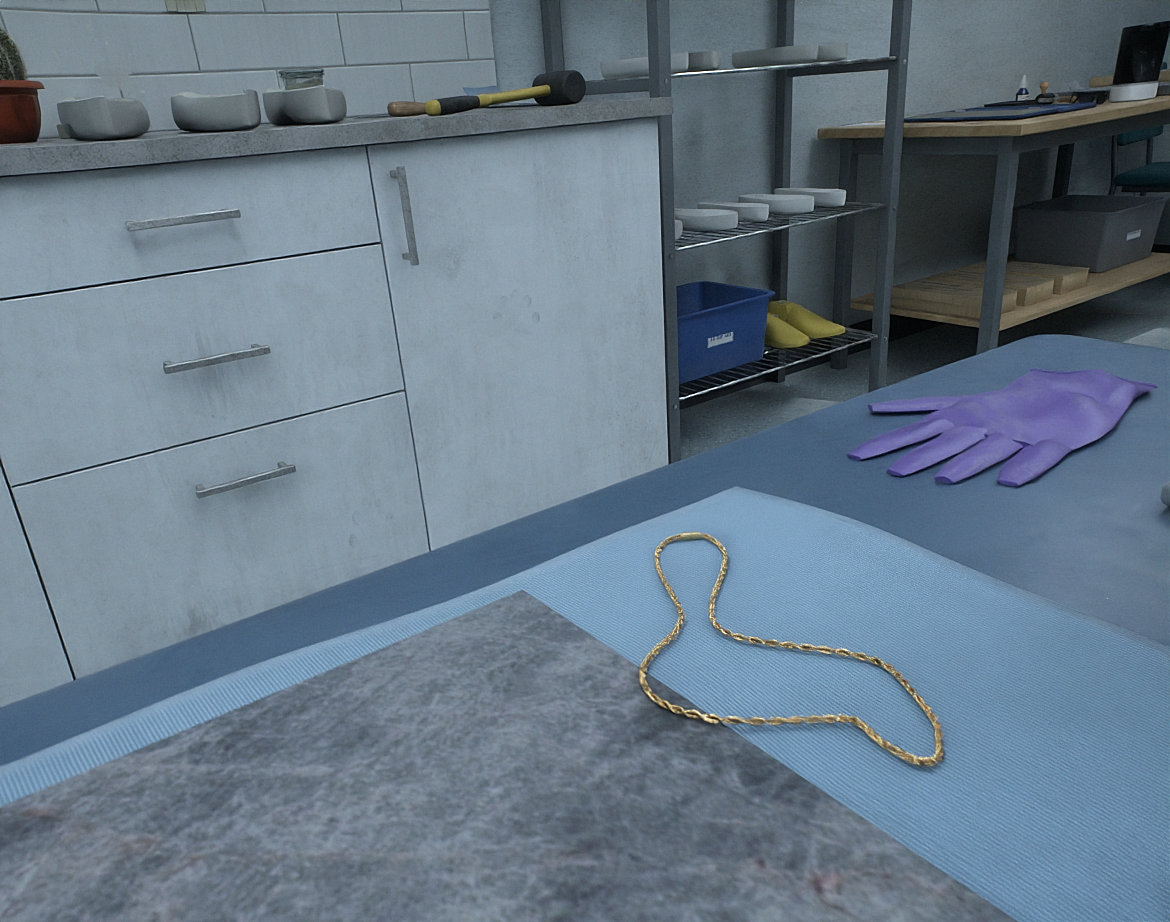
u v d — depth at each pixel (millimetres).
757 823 274
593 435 1908
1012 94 3453
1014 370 662
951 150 2618
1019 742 301
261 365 1464
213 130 1457
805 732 313
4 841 292
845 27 2860
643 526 465
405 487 1678
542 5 2215
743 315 2434
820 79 2859
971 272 3085
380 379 1589
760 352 2523
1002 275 2617
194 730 335
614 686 340
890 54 2417
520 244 1679
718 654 357
